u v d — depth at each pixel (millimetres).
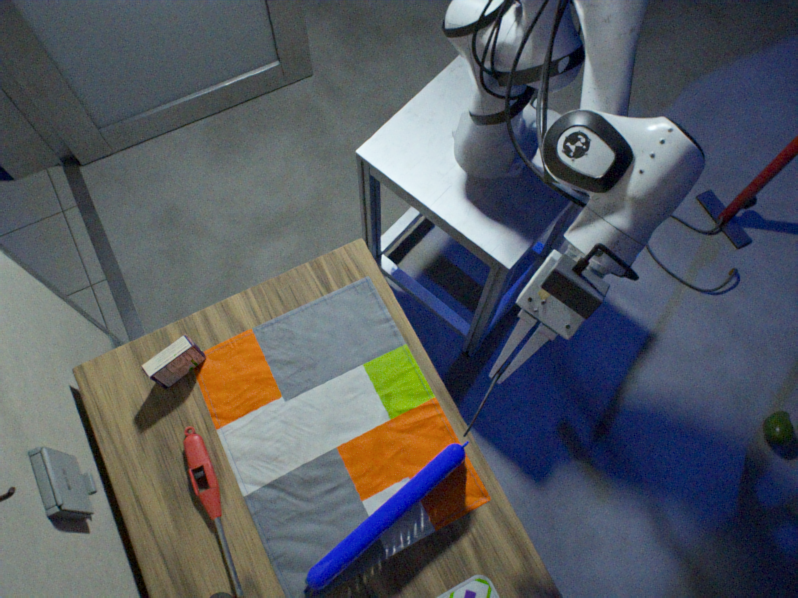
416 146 1450
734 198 2165
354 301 1158
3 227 2110
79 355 1258
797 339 1982
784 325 1998
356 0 2481
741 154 2229
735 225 2113
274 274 2053
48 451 873
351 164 2208
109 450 1059
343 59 2376
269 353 1121
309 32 2422
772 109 2299
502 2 1075
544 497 1805
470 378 1930
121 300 2013
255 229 2113
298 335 1134
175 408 1085
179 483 1040
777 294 2036
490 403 1902
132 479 1043
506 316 2004
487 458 1843
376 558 999
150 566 995
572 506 1796
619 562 1744
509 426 1877
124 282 2036
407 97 2314
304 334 1134
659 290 2040
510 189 1409
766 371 1943
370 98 2311
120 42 1876
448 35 1146
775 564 1746
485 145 1334
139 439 1066
